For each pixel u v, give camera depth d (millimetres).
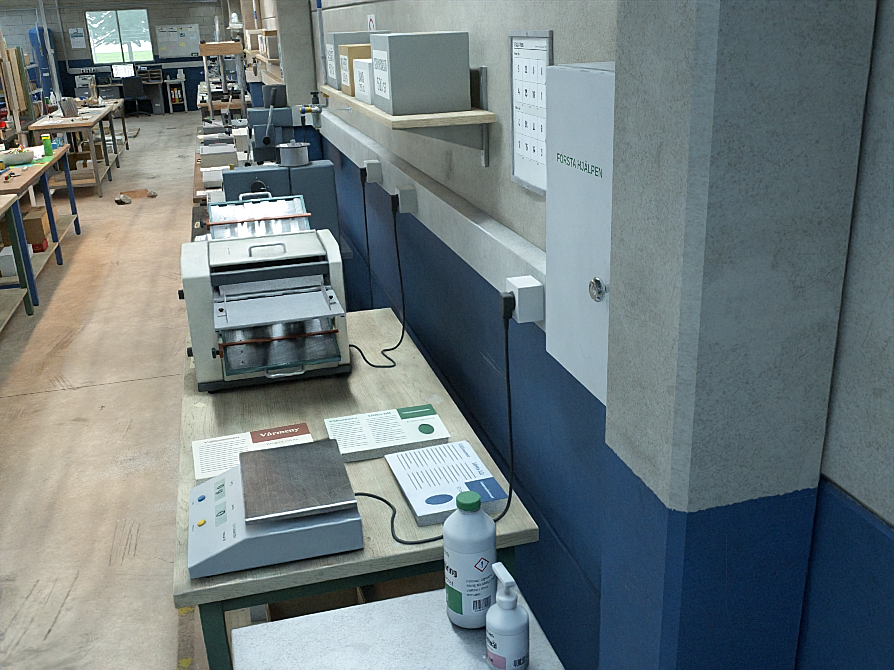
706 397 929
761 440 968
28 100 10345
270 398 2551
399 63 1992
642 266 973
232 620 2534
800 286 913
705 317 895
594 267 1214
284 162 3444
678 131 860
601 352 1227
